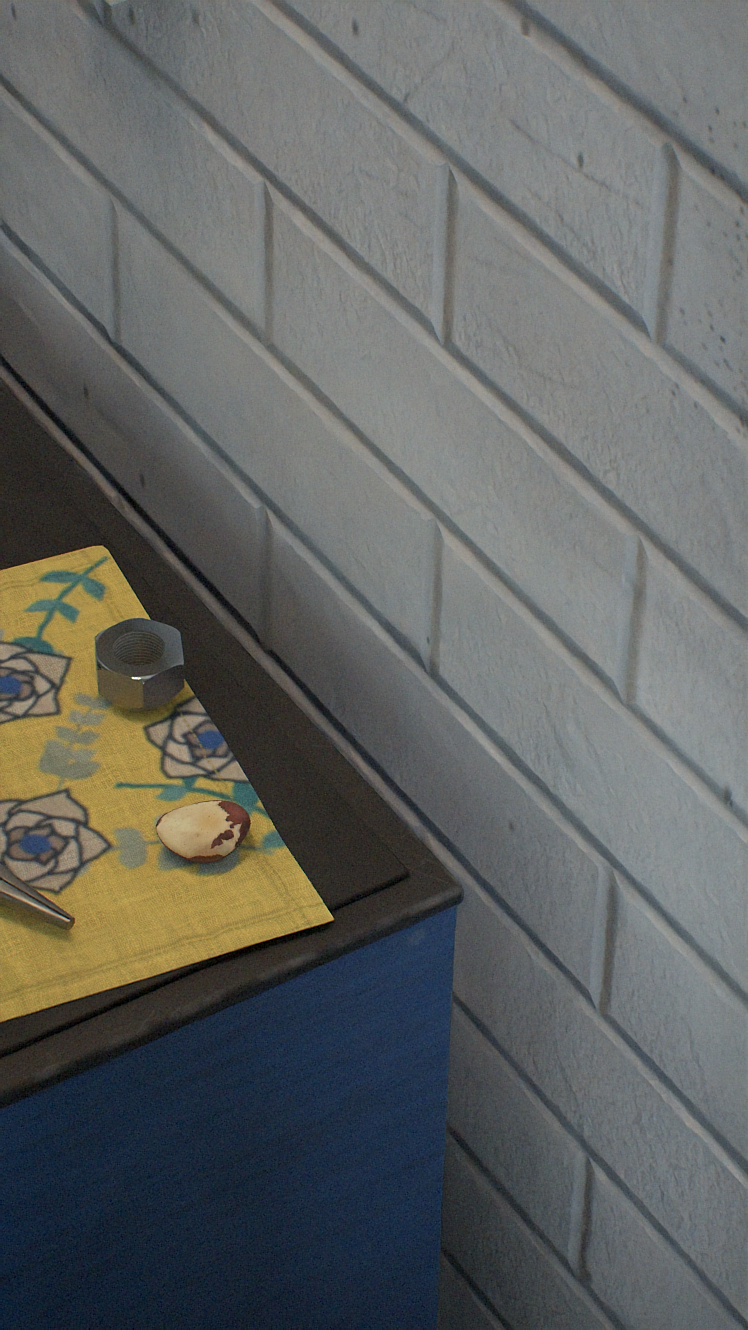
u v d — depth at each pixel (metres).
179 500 1.560
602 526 1.270
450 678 1.408
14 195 1.592
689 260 1.166
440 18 1.241
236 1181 1.373
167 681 1.386
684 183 1.153
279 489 1.475
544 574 1.317
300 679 1.522
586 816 1.355
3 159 1.589
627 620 1.279
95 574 1.452
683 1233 1.408
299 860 1.345
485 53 1.225
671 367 1.197
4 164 1.590
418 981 1.362
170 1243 1.373
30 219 1.587
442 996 1.375
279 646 1.528
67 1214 1.330
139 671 1.381
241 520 1.515
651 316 1.196
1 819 1.356
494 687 1.380
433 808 1.460
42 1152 1.302
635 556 1.259
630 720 1.302
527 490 1.306
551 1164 1.485
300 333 1.411
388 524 1.406
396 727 1.462
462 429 1.330
